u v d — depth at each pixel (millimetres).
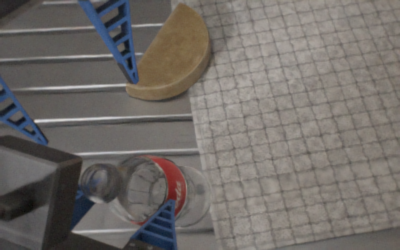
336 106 713
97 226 647
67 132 712
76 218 400
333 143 687
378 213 640
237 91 730
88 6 381
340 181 661
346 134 693
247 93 728
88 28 799
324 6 798
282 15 792
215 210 648
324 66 745
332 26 779
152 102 730
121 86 748
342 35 770
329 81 733
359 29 775
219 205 651
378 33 770
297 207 647
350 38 767
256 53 760
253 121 706
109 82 749
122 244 636
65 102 735
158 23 797
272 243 626
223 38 774
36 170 263
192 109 718
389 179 661
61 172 263
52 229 269
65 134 711
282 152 683
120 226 647
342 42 764
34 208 265
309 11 794
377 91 723
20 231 268
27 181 265
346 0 802
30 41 788
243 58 756
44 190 263
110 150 697
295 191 657
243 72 745
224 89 732
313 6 798
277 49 762
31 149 273
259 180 665
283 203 650
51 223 266
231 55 759
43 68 764
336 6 797
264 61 752
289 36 772
